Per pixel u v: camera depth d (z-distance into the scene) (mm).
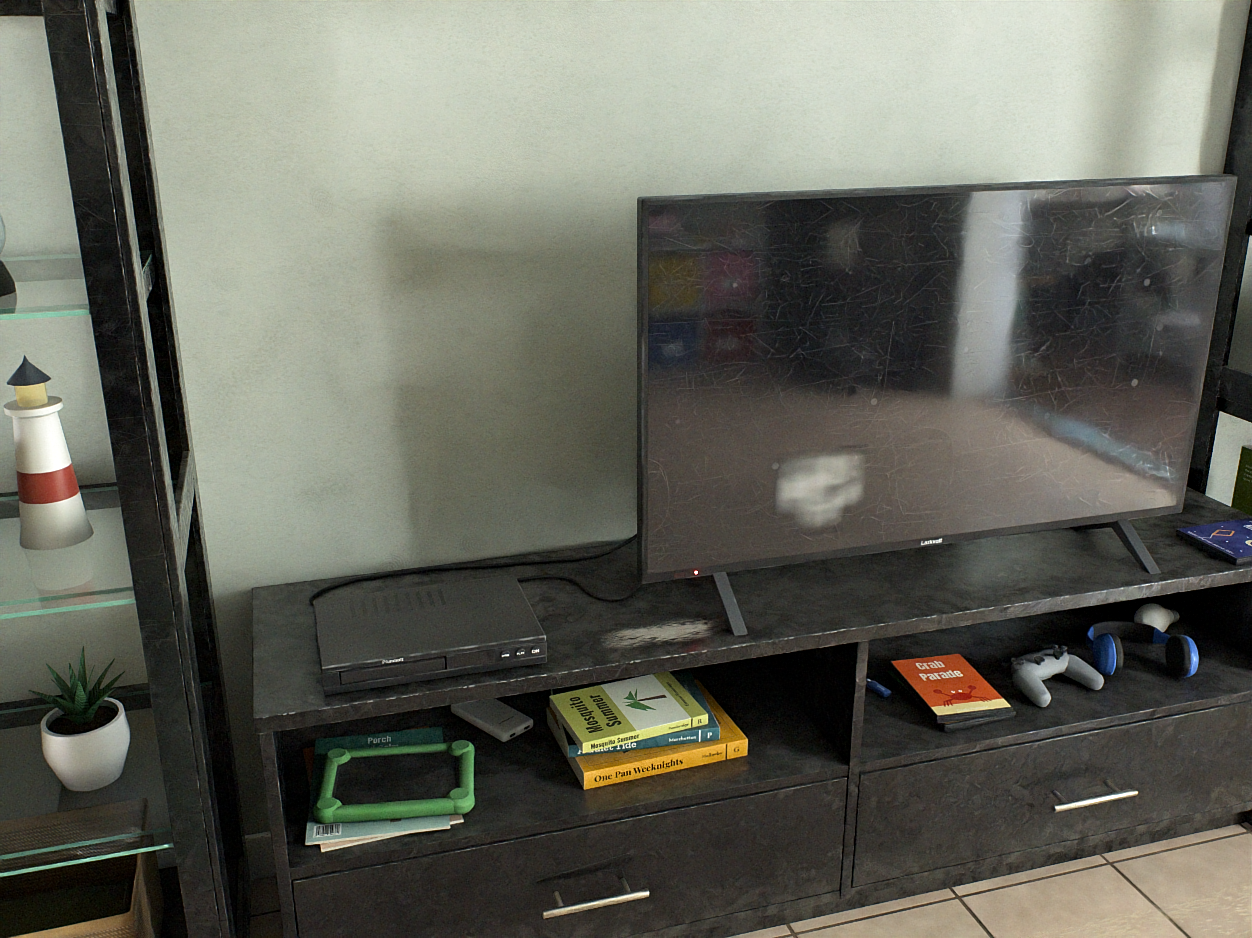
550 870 1720
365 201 1751
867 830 1874
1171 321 1862
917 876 1941
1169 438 1937
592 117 1809
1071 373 1839
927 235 1689
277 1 1632
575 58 1773
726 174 1900
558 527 2014
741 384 1679
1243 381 2160
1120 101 2065
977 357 1779
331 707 1523
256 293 1748
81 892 1764
